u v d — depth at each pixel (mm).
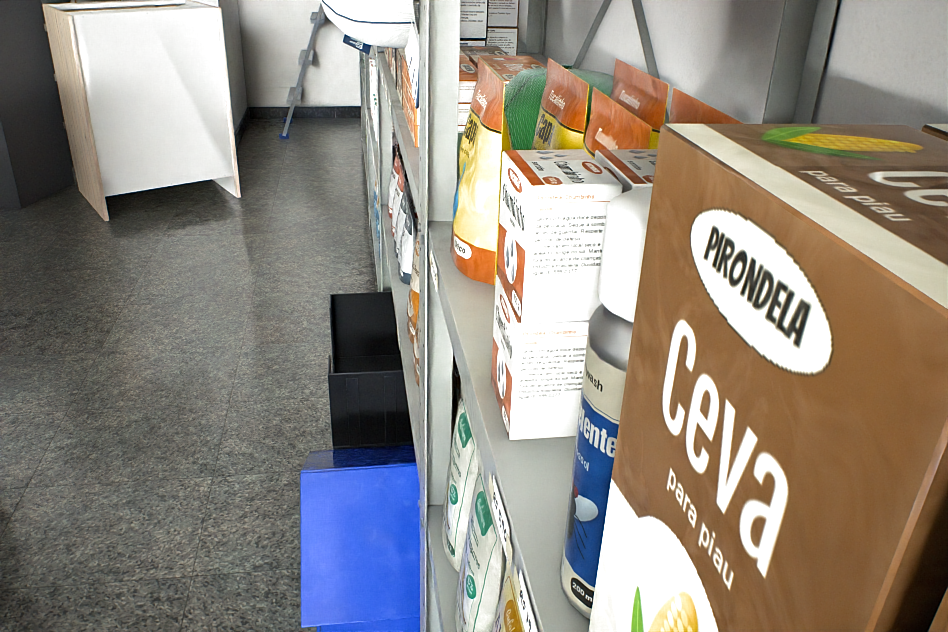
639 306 247
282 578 1526
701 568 209
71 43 2924
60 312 2503
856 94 721
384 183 1978
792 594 164
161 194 3575
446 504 905
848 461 143
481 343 580
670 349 224
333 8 759
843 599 146
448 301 645
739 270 182
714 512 200
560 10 1702
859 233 147
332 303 1999
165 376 2176
